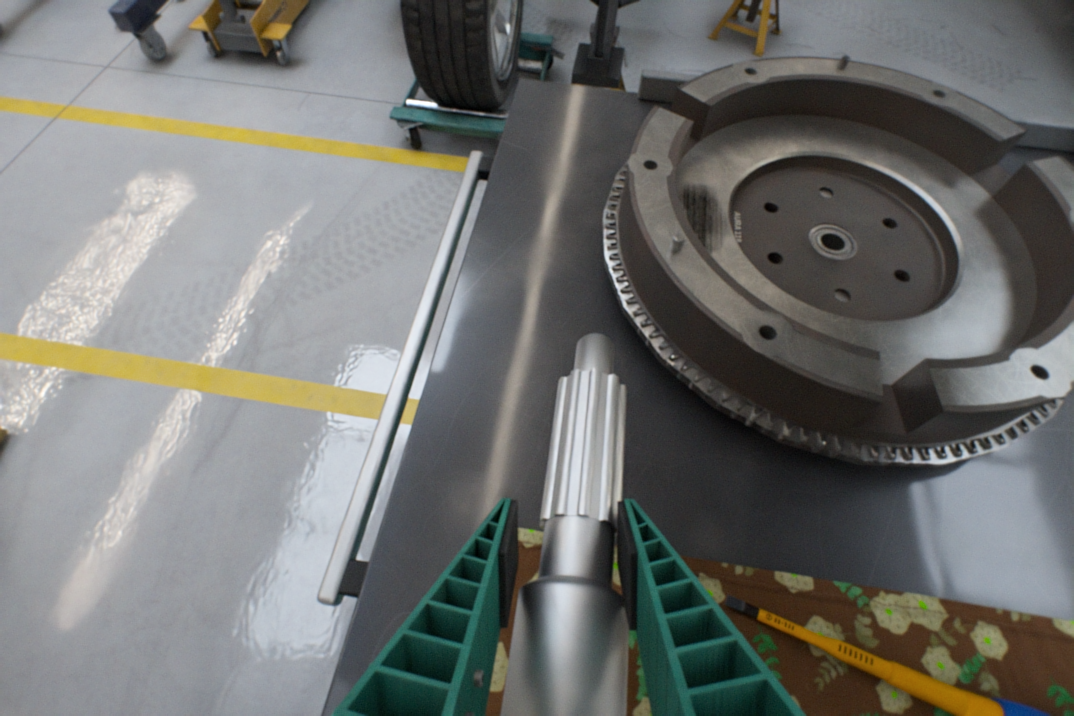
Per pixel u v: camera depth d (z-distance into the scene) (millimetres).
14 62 1942
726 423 304
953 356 287
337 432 1249
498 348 326
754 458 294
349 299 1444
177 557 1100
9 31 2041
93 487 1169
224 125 1796
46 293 1427
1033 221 326
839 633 250
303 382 1312
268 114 1831
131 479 1180
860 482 289
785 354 252
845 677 241
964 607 257
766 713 86
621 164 414
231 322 1396
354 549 290
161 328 1381
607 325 337
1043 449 302
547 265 360
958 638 251
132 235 1539
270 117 1823
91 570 1083
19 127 1763
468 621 104
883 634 251
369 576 258
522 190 396
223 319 1400
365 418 1269
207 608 1054
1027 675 244
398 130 1806
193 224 1566
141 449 1215
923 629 252
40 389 1284
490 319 337
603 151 421
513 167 409
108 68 1939
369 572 259
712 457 294
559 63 2030
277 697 982
